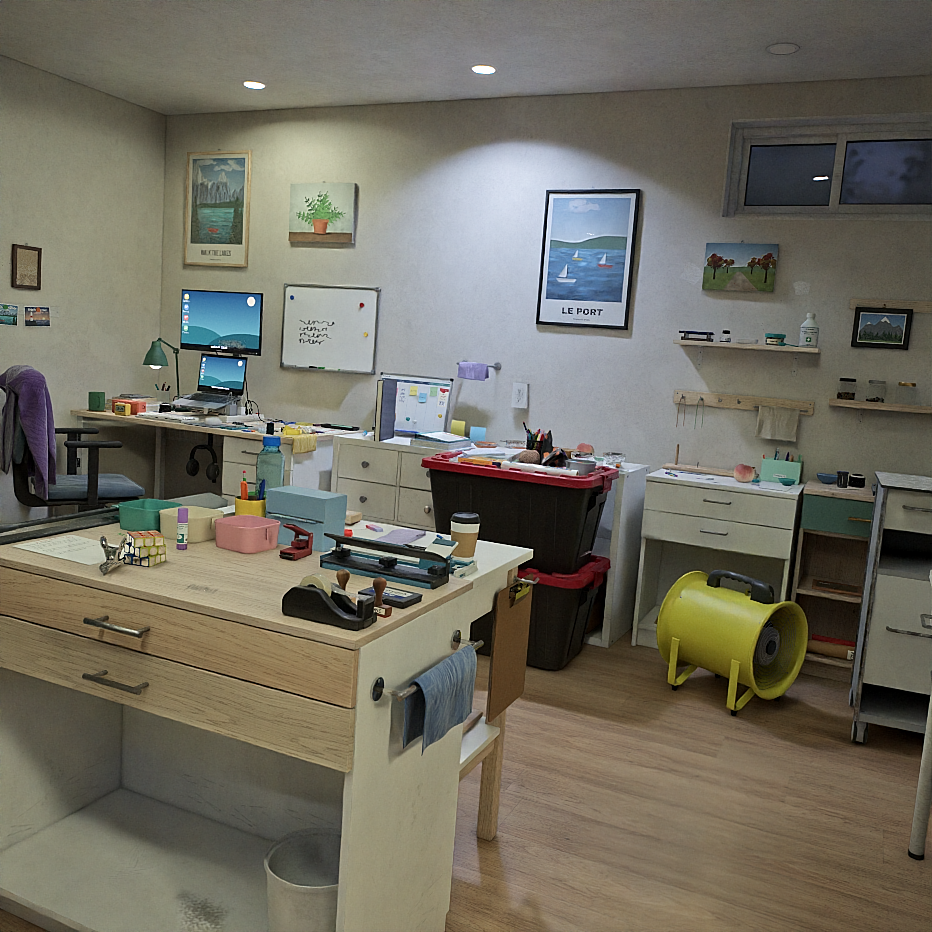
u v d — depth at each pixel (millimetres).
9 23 3686
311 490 2053
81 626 1604
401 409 4504
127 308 5009
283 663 1420
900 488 2807
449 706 1544
